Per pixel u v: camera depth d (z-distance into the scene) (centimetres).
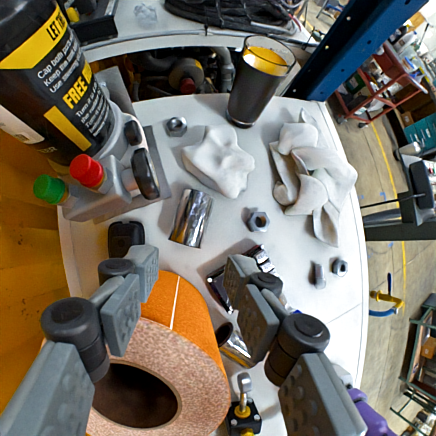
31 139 6.7
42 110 5.6
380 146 167.9
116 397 10.0
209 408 9.1
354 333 29.5
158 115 25.3
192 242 20.5
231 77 79.6
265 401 24.9
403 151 155.8
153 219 24.1
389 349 152.0
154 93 73.9
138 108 24.7
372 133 166.8
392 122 187.0
